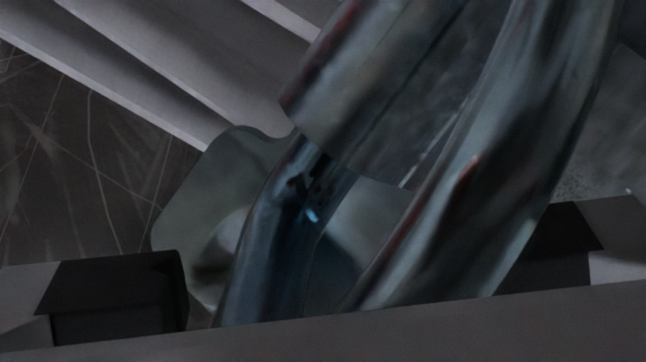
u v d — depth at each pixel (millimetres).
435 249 100
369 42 154
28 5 274
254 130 174
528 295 81
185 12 255
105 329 116
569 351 71
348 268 175
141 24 255
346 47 156
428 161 162
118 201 333
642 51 162
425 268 101
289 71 251
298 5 247
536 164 102
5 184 331
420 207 102
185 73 252
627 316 74
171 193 333
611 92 161
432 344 74
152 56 254
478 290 101
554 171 103
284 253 152
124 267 125
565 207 127
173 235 178
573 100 105
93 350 79
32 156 331
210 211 176
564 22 107
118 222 333
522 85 104
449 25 152
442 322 76
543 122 103
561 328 74
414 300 101
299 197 161
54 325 115
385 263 102
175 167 333
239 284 146
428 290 101
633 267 110
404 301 101
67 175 332
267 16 252
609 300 77
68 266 127
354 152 157
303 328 78
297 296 147
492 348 72
